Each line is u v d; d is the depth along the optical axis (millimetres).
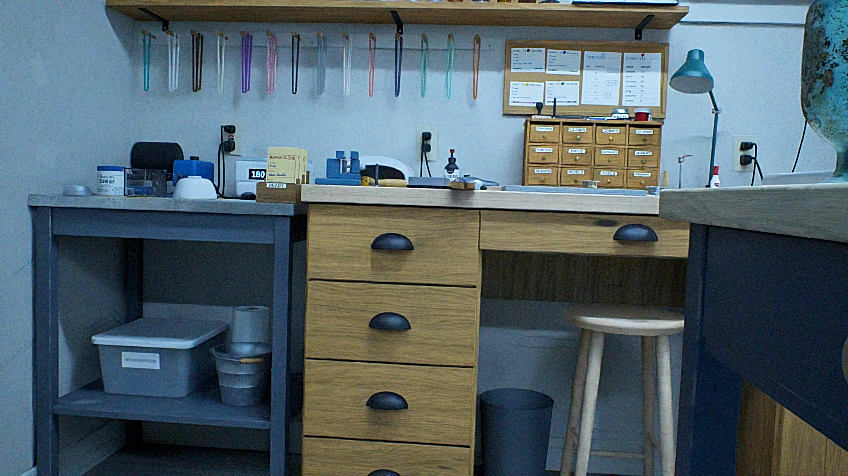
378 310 1709
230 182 2338
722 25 2179
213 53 2318
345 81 2243
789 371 460
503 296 2255
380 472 1725
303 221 1952
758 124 2187
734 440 653
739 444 1884
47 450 1877
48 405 1869
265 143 2320
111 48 2208
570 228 1660
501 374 2300
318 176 2312
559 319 2274
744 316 544
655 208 1625
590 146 2064
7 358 1774
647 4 1998
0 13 1694
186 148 2344
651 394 1917
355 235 1703
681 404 688
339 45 2266
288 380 1832
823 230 362
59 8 1929
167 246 2369
